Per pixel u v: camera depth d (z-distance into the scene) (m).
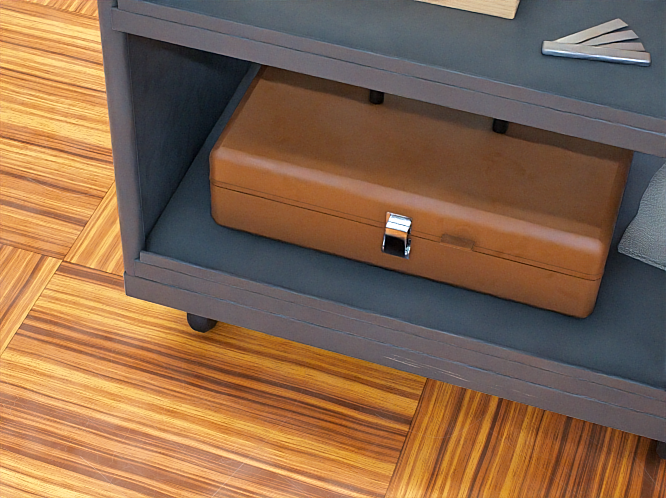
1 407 1.458
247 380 1.496
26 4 1.964
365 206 1.333
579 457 1.440
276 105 1.403
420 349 1.350
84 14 1.952
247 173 1.353
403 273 1.396
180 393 1.480
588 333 1.348
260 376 1.501
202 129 1.510
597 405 1.325
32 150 1.745
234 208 1.393
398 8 1.189
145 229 1.410
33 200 1.681
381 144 1.367
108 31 1.195
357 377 1.505
